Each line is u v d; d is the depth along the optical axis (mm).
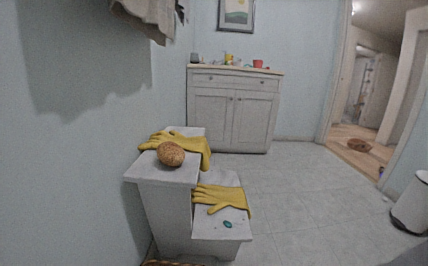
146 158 397
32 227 113
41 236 122
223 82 1178
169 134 527
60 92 164
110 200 290
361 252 454
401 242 426
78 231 188
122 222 330
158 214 398
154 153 427
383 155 1436
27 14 94
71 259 160
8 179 95
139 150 445
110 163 297
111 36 257
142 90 440
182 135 542
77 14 163
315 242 559
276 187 983
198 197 551
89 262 196
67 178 180
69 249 161
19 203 103
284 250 544
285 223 690
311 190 932
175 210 387
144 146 435
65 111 177
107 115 282
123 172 351
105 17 225
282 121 1757
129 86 361
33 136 128
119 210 322
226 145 1382
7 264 72
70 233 170
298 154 1483
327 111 1584
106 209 272
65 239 159
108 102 282
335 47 1373
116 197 314
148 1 221
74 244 173
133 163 367
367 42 2245
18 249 89
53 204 150
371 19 1720
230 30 1371
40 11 107
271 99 1212
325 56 1435
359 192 855
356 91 4378
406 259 335
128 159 377
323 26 1306
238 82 1175
